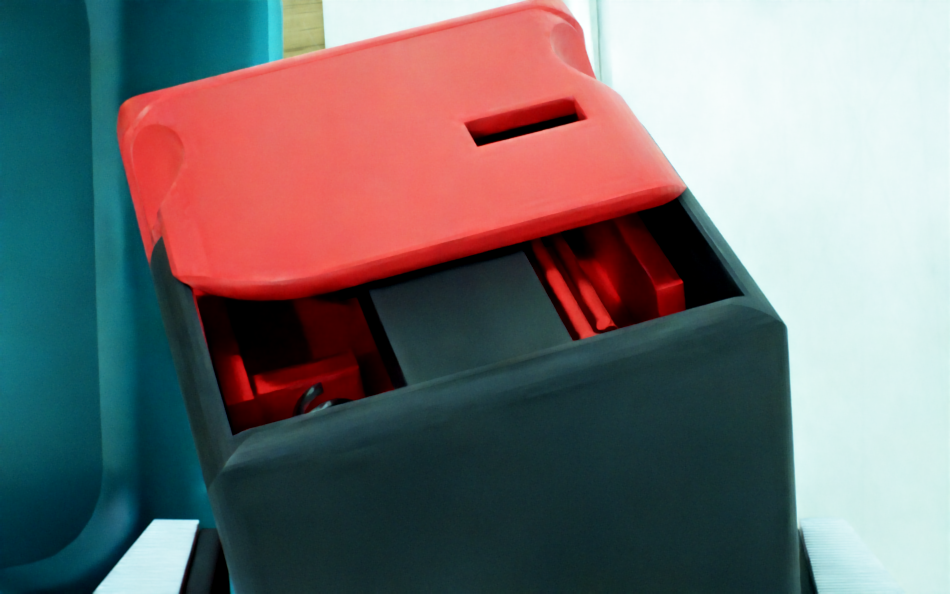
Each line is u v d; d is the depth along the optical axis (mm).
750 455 113
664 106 360
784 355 111
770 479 115
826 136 331
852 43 323
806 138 334
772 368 111
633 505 113
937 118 312
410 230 116
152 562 145
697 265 118
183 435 399
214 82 134
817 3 327
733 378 110
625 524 113
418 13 413
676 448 112
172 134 130
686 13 352
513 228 116
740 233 350
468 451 107
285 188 122
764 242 346
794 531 118
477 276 115
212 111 131
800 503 349
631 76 366
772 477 115
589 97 127
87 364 410
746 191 347
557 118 136
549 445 109
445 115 127
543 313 112
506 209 117
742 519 116
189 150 127
